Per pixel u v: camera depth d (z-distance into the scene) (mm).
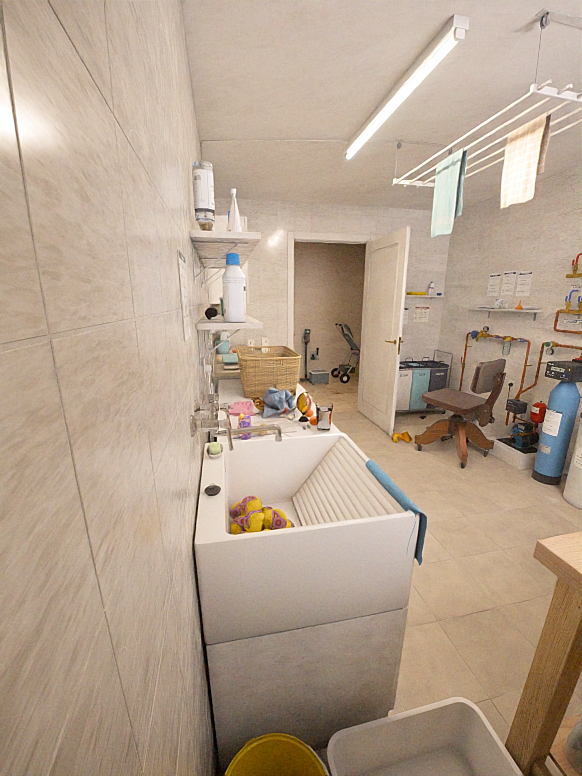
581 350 2643
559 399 2489
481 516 2261
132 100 399
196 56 1445
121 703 257
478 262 3682
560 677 754
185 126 1171
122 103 353
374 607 928
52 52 196
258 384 2010
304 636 905
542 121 1421
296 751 888
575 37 1284
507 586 1690
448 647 1388
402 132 2126
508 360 3364
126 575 295
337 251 5840
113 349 296
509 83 1601
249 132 2140
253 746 880
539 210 2920
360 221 3858
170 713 427
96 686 215
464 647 1386
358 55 1441
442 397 3078
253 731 971
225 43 1370
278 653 904
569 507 2344
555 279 2822
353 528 838
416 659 1342
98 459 248
